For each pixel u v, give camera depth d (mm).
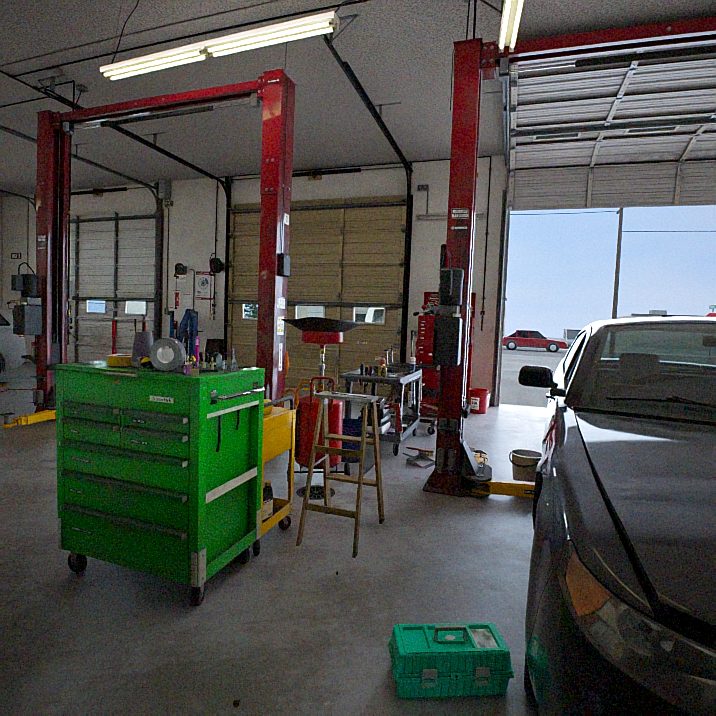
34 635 1742
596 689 876
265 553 2484
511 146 6676
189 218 9521
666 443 1547
